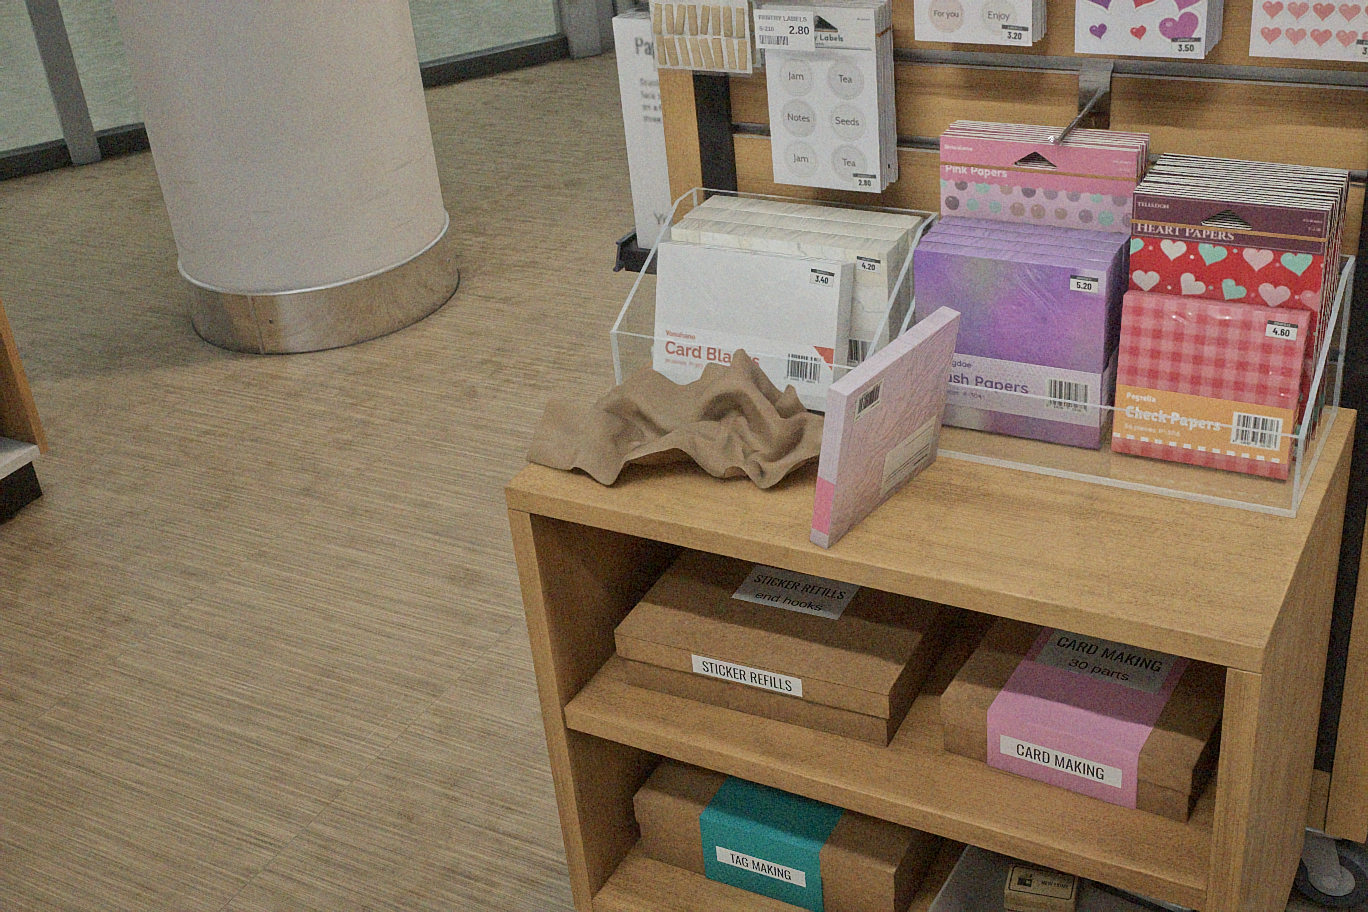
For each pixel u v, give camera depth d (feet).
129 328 10.219
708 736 4.455
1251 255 3.820
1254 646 3.414
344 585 7.388
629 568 4.830
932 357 3.910
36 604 7.489
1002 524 3.906
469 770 6.175
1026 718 4.116
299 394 9.164
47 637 7.240
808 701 4.396
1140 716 4.083
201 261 9.585
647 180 5.246
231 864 5.842
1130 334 3.990
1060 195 4.134
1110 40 3.923
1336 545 4.332
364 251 9.508
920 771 4.251
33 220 12.193
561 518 4.246
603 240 10.777
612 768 4.946
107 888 5.793
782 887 4.854
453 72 14.370
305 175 9.172
